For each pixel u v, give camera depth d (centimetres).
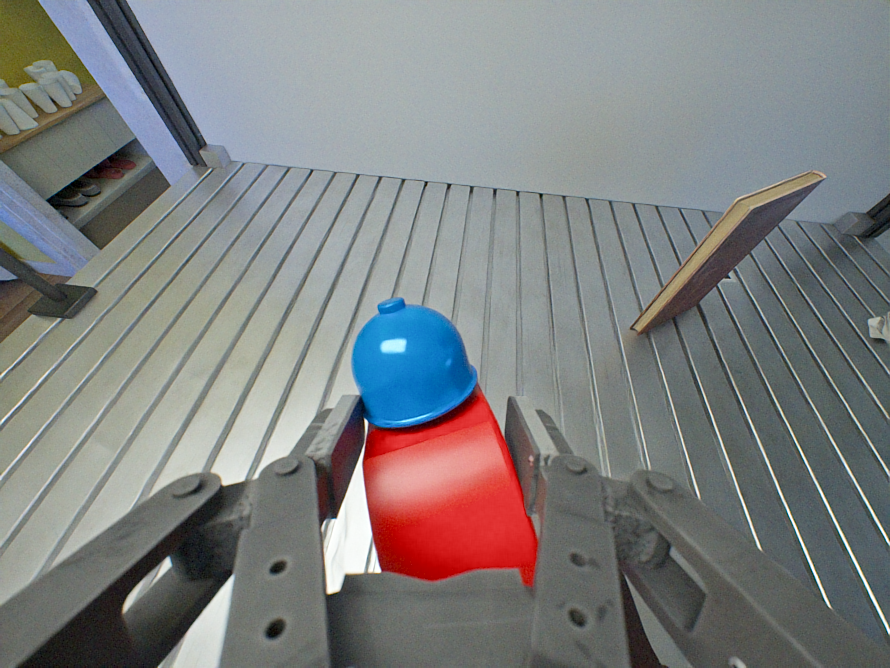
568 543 5.5
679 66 55.7
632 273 63.2
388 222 69.6
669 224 72.7
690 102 59.7
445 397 11.0
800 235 73.0
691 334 55.2
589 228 70.3
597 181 73.3
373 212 69.4
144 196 212.7
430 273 61.7
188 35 58.7
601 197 76.4
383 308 11.2
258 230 64.1
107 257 57.9
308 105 66.2
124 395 43.9
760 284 63.1
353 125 68.6
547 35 54.1
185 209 66.6
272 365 47.6
